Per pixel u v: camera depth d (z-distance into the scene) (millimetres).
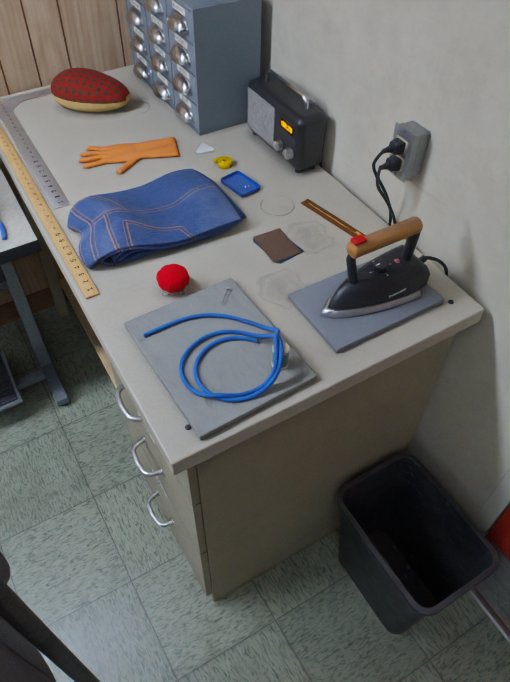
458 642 1594
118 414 2070
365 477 1506
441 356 1308
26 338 2293
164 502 1591
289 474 1306
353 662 1559
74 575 1699
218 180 1459
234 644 1585
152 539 1776
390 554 1753
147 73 1753
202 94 1514
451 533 1499
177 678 1527
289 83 1405
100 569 1713
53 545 1756
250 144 1571
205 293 1179
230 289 1184
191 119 1590
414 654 1573
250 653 1571
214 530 1299
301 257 1275
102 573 1705
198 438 975
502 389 1260
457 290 1216
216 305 1158
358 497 1564
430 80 1102
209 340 1099
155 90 1686
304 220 1359
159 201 1347
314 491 1466
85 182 1446
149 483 1752
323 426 1226
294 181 1461
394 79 1184
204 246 1293
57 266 2294
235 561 1514
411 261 1154
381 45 1178
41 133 1597
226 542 1387
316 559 1744
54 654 768
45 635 719
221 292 1182
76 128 1616
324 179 1470
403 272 1135
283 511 1447
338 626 1620
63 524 1801
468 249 1190
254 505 1322
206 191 1338
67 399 2061
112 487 1886
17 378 2164
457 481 1549
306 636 1602
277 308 1173
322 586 1692
